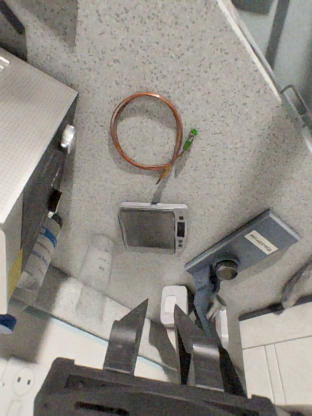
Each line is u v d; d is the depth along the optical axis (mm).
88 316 632
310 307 545
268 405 153
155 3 244
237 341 799
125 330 176
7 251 205
